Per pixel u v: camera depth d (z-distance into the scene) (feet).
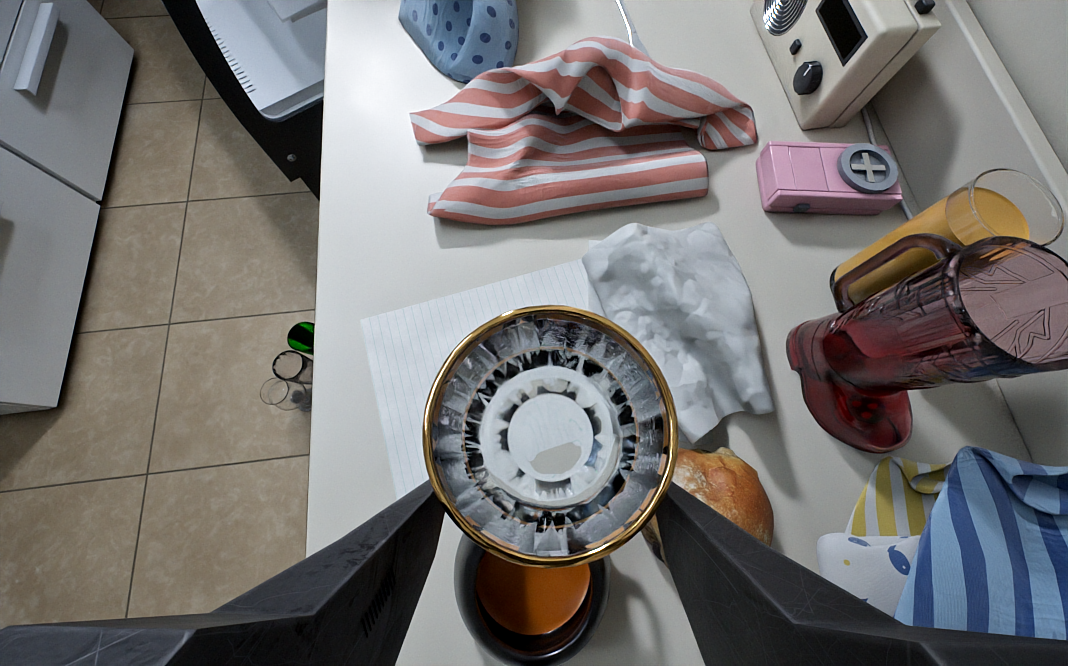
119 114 4.901
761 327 1.285
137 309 4.333
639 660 1.016
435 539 0.354
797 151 1.361
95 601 3.555
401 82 1.527
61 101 4.249
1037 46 1.128
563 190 1.299
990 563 0.858
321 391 1.185
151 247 4.546
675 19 1.665
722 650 0.264
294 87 3.149
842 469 1.166
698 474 0.999
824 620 0.201
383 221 1.354
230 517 3.779
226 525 3.759
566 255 1.338
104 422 3.990
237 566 3.666
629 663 1.014
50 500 3.775
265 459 3.942
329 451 1.138
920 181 1.413
